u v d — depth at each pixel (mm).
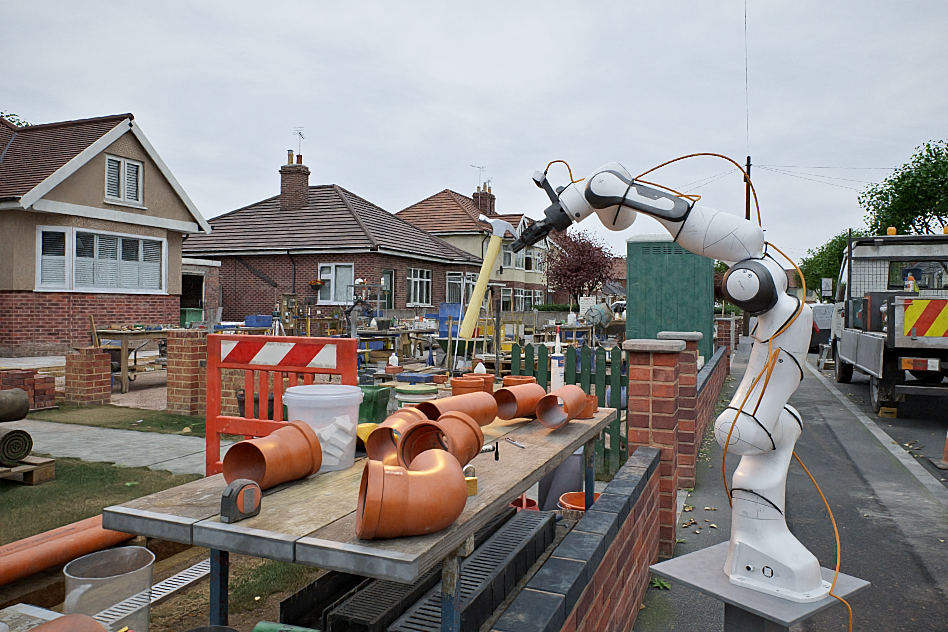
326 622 1623
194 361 7114
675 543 3417
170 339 7171
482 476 1623
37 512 3772
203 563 3047
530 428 2273
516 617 1446
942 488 4573
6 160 14808
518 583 2022
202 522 1254
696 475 4855
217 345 3989
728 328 12266
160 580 2907
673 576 1532
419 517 1149
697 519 3839
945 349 6998
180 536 1254
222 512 1263
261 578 2890
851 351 8885
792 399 9063
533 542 2155
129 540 3277
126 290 15158
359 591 1725
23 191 13070
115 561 3139
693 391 4445
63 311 13894
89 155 14055
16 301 13353
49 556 2869
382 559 1099
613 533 2115
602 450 4622
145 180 15533
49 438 5863
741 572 1507
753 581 1483
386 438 1817
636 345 3260
